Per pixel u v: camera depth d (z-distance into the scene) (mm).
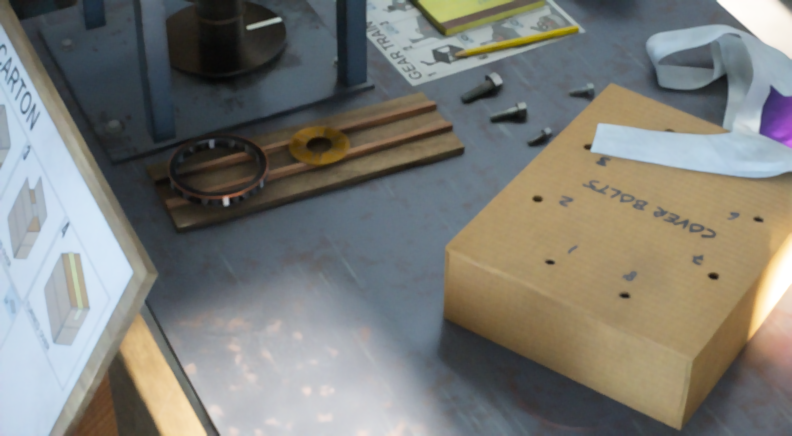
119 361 1467
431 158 1677
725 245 1458
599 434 1406
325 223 1609
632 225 1478
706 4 1901
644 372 1394
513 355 1477
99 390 1256
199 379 1452
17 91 1343
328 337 1493
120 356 1472
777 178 1529
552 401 1435
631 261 1442
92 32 1841
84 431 1274
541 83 1782
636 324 1384
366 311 1518
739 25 1870
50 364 1228
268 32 1809
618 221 1482
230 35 1780
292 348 1482
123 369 1460
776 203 1502
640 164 1543
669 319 1388
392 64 1806
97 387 1187
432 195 1641
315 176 1648
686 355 1356
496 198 1505
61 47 1816
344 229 1603
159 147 1687
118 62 1797
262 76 1778
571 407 1430
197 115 1727
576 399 1437
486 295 1459
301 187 1635
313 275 1554
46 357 1234
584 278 1426
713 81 1788
